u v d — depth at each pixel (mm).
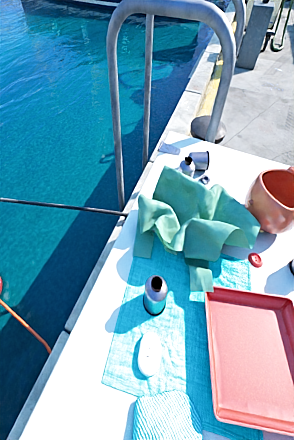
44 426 326
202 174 645
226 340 382
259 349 374
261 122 1872
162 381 356
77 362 373
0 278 2062
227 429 322
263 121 1881
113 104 856
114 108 867
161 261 481
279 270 469
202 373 362
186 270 468
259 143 1697
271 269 470
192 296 436
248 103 2065
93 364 371
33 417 332
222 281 454
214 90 2223
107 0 8120
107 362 372
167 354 378
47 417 332
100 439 317
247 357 367
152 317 413
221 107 683
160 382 355
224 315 406
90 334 398
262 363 362
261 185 472
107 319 413
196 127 1292
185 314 416
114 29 686
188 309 422
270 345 378
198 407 337
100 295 439
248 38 2361
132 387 352
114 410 336
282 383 347
